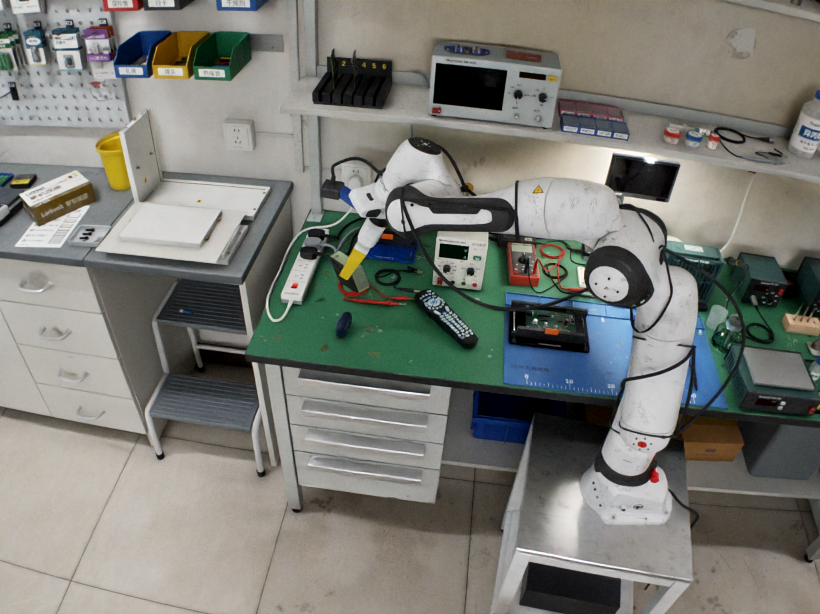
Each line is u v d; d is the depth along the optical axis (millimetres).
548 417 1625
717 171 1697
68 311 1715
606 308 1653
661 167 1471
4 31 1572
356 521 1995
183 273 1540
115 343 1802
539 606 1643
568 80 1586
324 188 1319
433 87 1403
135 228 1581
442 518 2023
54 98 1733
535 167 1766
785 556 1946
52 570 1761
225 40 1591
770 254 1852
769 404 1391
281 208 1798
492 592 1839
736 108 1567
